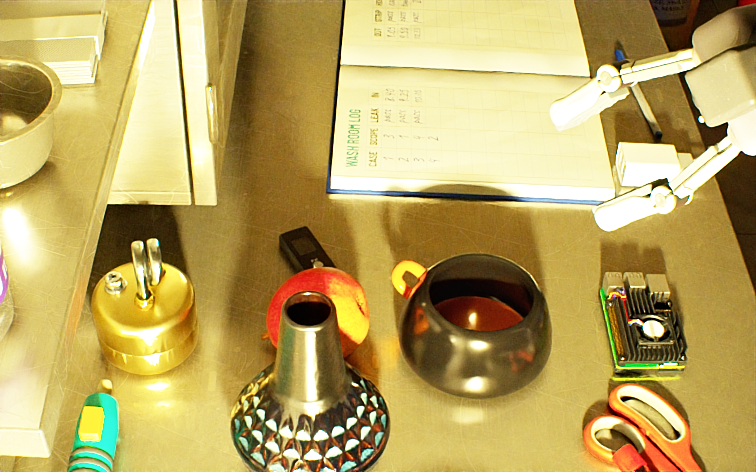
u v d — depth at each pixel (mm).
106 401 781
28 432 442
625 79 462
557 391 837
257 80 1117
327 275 818
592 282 923
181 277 836
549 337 829
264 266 926
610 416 807
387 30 1167
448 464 786
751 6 410
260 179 1006
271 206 980
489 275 871
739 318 896
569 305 903
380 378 843
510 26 1181
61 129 585
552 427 812
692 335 881
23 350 472
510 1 1220
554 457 792
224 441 795
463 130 1045
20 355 470
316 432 718
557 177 1000
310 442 719
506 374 804
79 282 510
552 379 846
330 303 691
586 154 1025
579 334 880
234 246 942
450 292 886
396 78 1104
